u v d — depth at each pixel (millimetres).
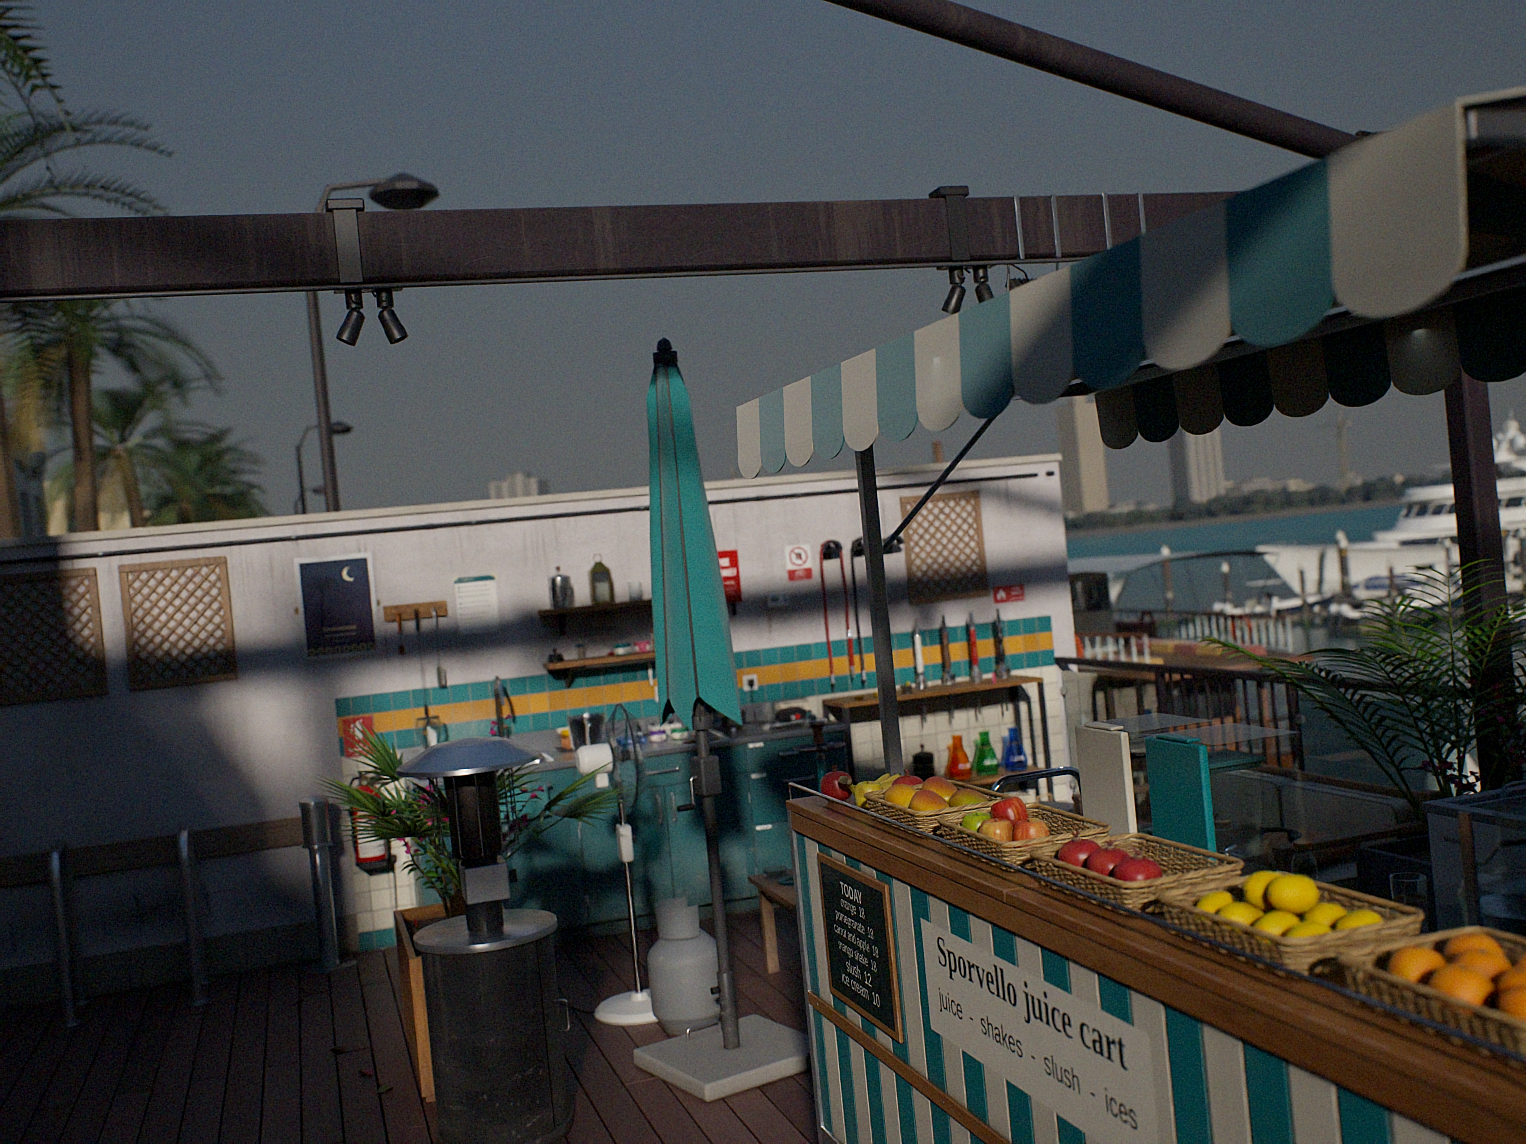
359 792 5209
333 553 7640
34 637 7221
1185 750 3078
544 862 7327
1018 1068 2830
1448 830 4488
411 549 7756
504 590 7895
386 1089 5502
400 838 5738
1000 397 2529
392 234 4479
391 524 7729
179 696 7410
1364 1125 1886
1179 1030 2279
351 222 4439
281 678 7554
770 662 8319
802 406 3496
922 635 8594
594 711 8021
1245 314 1876
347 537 7662
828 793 3902
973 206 5049
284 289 4386
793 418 3561
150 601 7371
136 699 7351
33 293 4195
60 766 7244
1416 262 1590
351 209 4441
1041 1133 2764
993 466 8753
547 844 7333
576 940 7436
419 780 7184
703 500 5395
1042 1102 2747
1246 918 2275
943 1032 3163
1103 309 2200
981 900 2897
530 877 7305
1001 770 8559
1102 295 2202
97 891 7283
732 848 7612
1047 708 8823
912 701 8571
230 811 7471
